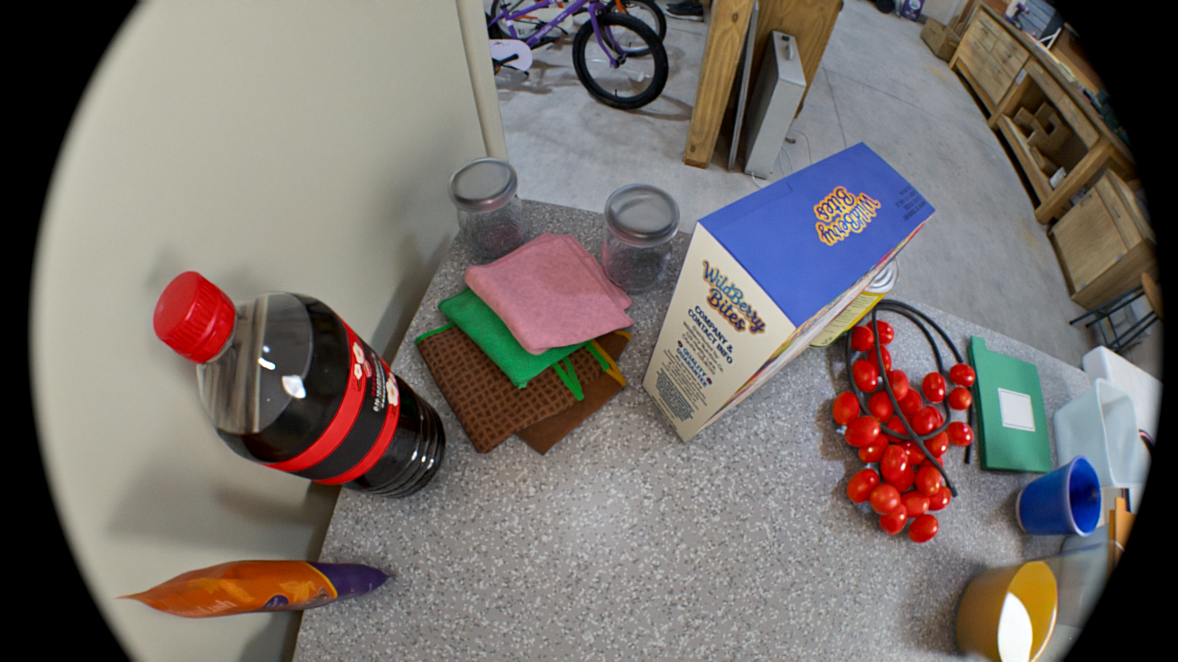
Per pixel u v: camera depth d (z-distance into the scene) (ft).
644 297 1.257
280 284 0.824
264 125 0.636
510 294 1.128
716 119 4.940
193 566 0.589
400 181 1.201
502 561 0.922
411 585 0.879
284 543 0.936
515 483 1.010
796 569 0.913
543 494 1.000
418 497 0.981
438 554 0.920
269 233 0.750
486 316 1.133
